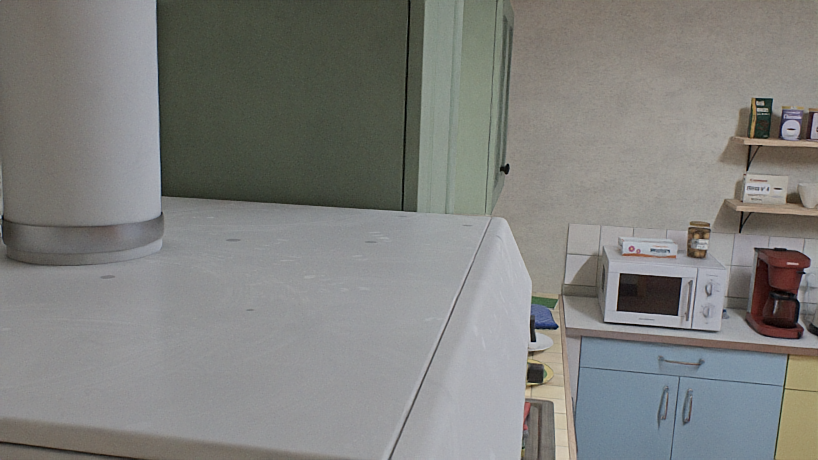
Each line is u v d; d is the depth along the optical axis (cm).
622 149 341.7
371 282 55.7
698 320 305.8
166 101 93.3
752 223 337.6
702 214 340.6
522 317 68.8
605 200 347.0
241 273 56.9
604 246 338.1
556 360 268.9
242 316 46.5
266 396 34.7
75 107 55.4
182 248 64.7
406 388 36.2
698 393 305.8
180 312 46.8
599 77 338.0
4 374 36.2
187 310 47.3
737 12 323.4
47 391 34.4
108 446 30.8
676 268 303.7
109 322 44.4
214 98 92.1
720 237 340.0
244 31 90.0
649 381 308.4
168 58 92.2
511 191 353.9
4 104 56.2
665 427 310.6
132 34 57.3
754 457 306.4
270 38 89.6
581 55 337.6
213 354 39.8
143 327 43.8
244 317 46.3
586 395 314.1
